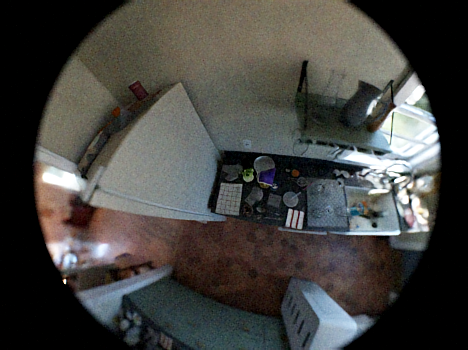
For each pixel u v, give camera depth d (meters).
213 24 0.241
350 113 0.293
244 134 0.821
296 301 0.748
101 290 0.437
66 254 1.003
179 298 0.921
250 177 0.913
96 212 2.381
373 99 0.207
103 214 2.268
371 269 0.832
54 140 0.256
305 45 0.252
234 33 0.268
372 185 0.698
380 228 0.662
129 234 1.833
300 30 0.213
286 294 0.998
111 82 0.450
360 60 0.209
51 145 0.243
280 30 0.231
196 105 0.639
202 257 1.472
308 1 0.127
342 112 0.330
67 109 0.289
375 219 0.729
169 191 0.521
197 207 0.807
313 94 0.410
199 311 0.810
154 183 0.426
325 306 0.520
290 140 0.760
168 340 0.375
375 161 0.605
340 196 0.741
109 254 1.633
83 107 0.381
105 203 0.228
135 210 0.336
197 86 0.511
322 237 1.289
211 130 0.850
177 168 0.566
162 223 1.850
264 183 0.857
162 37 0.272
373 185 0.694
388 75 0.189
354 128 0.338
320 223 0.692
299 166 0.952
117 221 2.053
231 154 1.097
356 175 0.783
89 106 0.418
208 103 0.614
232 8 0.189
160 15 0.192
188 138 0.623
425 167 0.380
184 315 0.698
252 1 0.164
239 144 0.952
